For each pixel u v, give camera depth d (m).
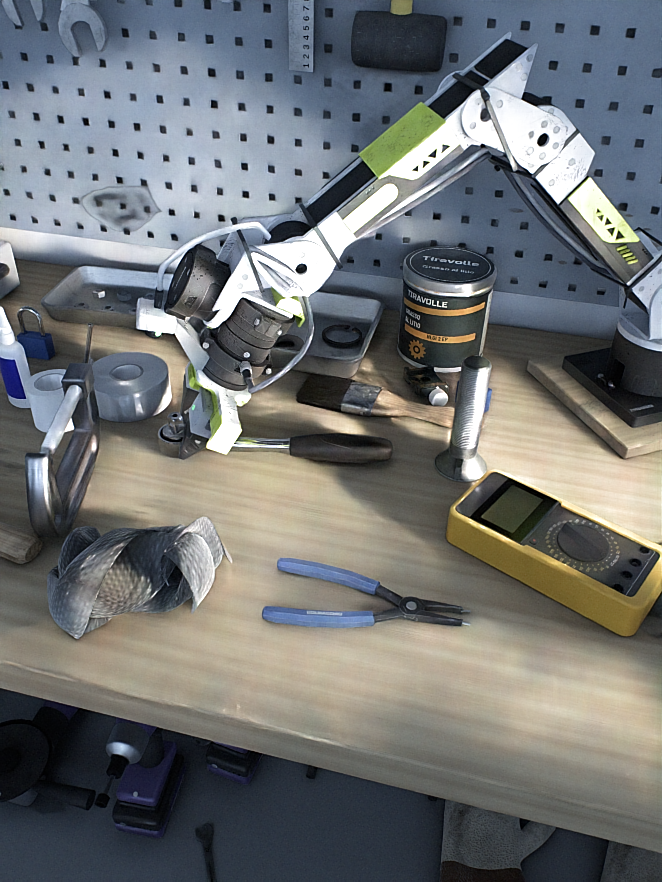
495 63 0.670
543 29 0.855
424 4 0.869
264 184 1.040
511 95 0.658
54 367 0.975
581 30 0.847
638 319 0.896
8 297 1.126
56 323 1.067
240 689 0.602
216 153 1.031
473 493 0.739
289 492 0.792
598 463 0.845
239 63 0.956
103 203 1.117
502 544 0.692
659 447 0.861
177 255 0.713
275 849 1.164
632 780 0.550
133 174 1.079
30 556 0.698
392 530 0.751
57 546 0.722
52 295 1.077
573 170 0.719
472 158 0.756
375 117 0.954
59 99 1.041
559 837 1.190
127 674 0.610
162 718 0.606
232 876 1.132
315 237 0.698
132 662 0.619
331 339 1.048
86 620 0.604
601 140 0.907
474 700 0.599
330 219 0.691
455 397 0.930
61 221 1.152
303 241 0.692
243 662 0.622
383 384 0.963
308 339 0.730
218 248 1.114
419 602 0.666
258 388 0.723
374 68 0.921
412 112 0.708
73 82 1.022
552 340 1.065
